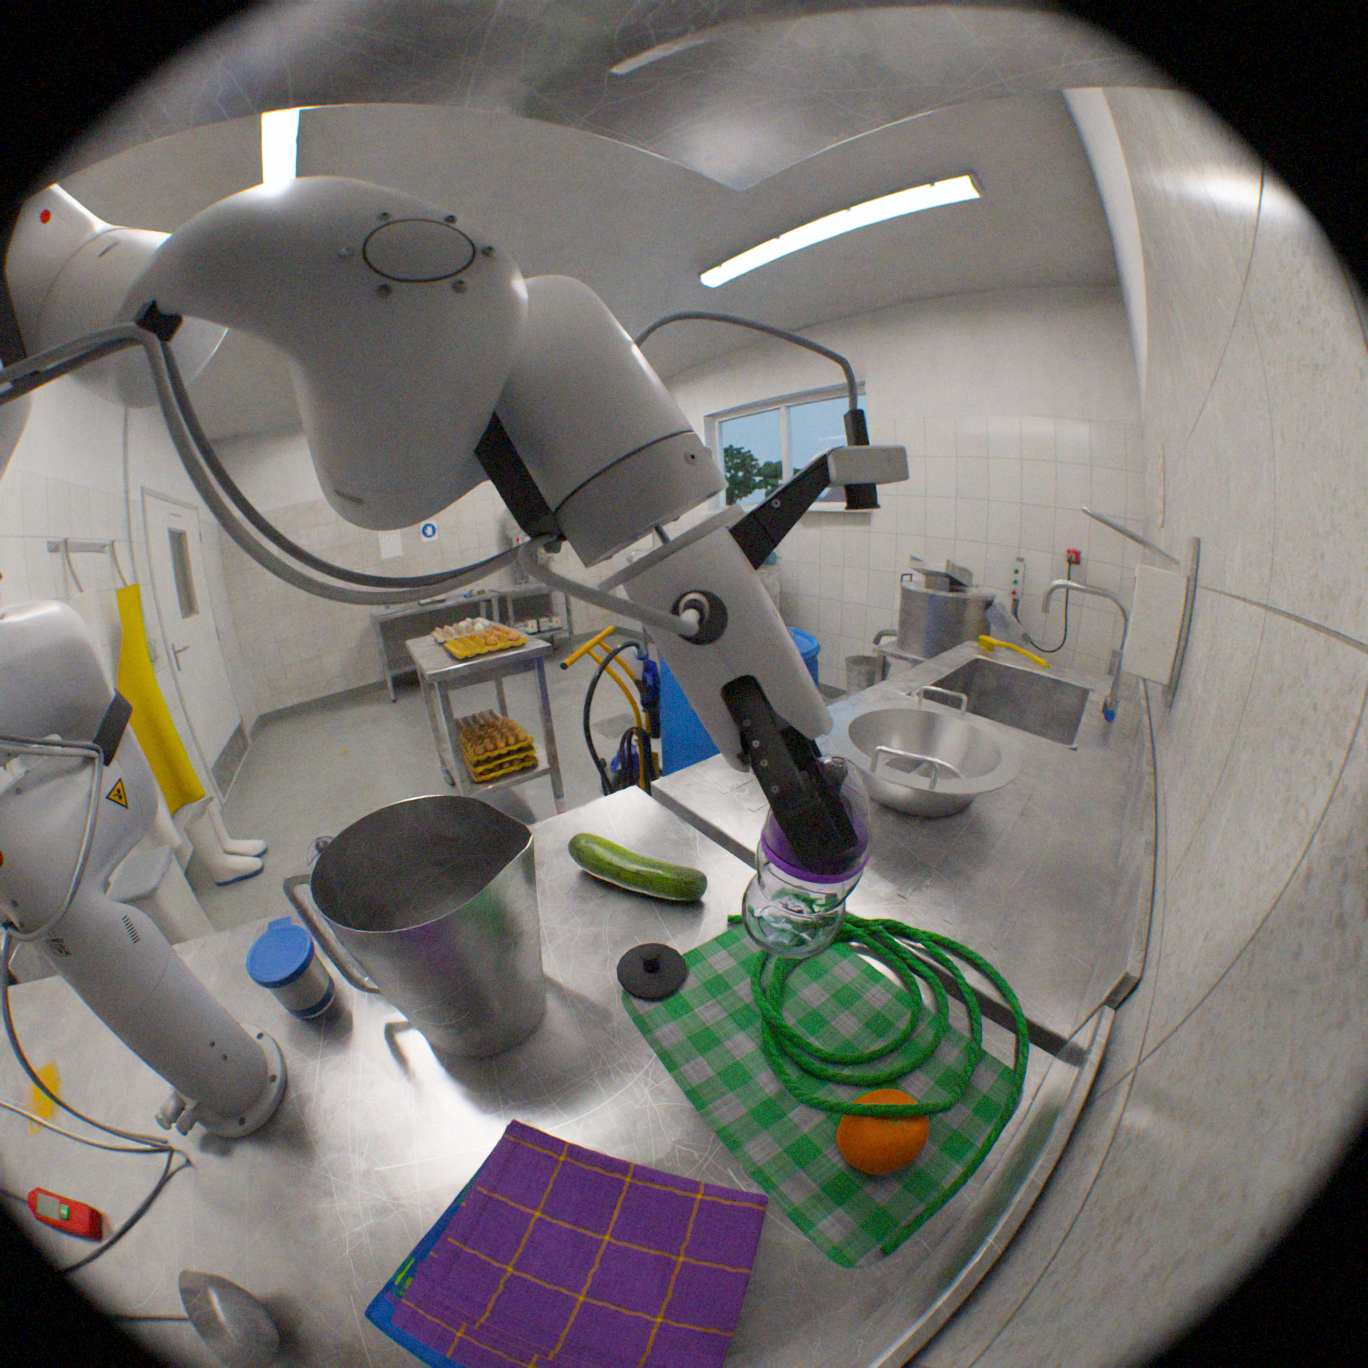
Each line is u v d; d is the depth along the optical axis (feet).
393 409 0.304
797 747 0.637
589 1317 0.320
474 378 0.321
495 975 0.880
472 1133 0.746
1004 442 5.768
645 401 0.505
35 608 0.347
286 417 8.601
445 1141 0.712
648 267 5.555
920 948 1.205
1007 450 5.785
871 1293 0.324
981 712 4.248
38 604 0.360
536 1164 0.652
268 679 11.207
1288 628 0.298
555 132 2.138
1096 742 2.251
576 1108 0.841
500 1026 0.935
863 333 6.954
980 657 4.126
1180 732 1.064
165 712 4.500
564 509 0.572
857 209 3.272
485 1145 0.720
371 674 13.316
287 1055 0.822
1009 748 1.836
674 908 1.506
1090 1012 0.695
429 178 2.445
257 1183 0.421
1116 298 2.760
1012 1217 0.288
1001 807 1.816
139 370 0.212
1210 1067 0.170
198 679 6.928
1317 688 0.196
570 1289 0.379
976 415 5.973
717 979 1.210
